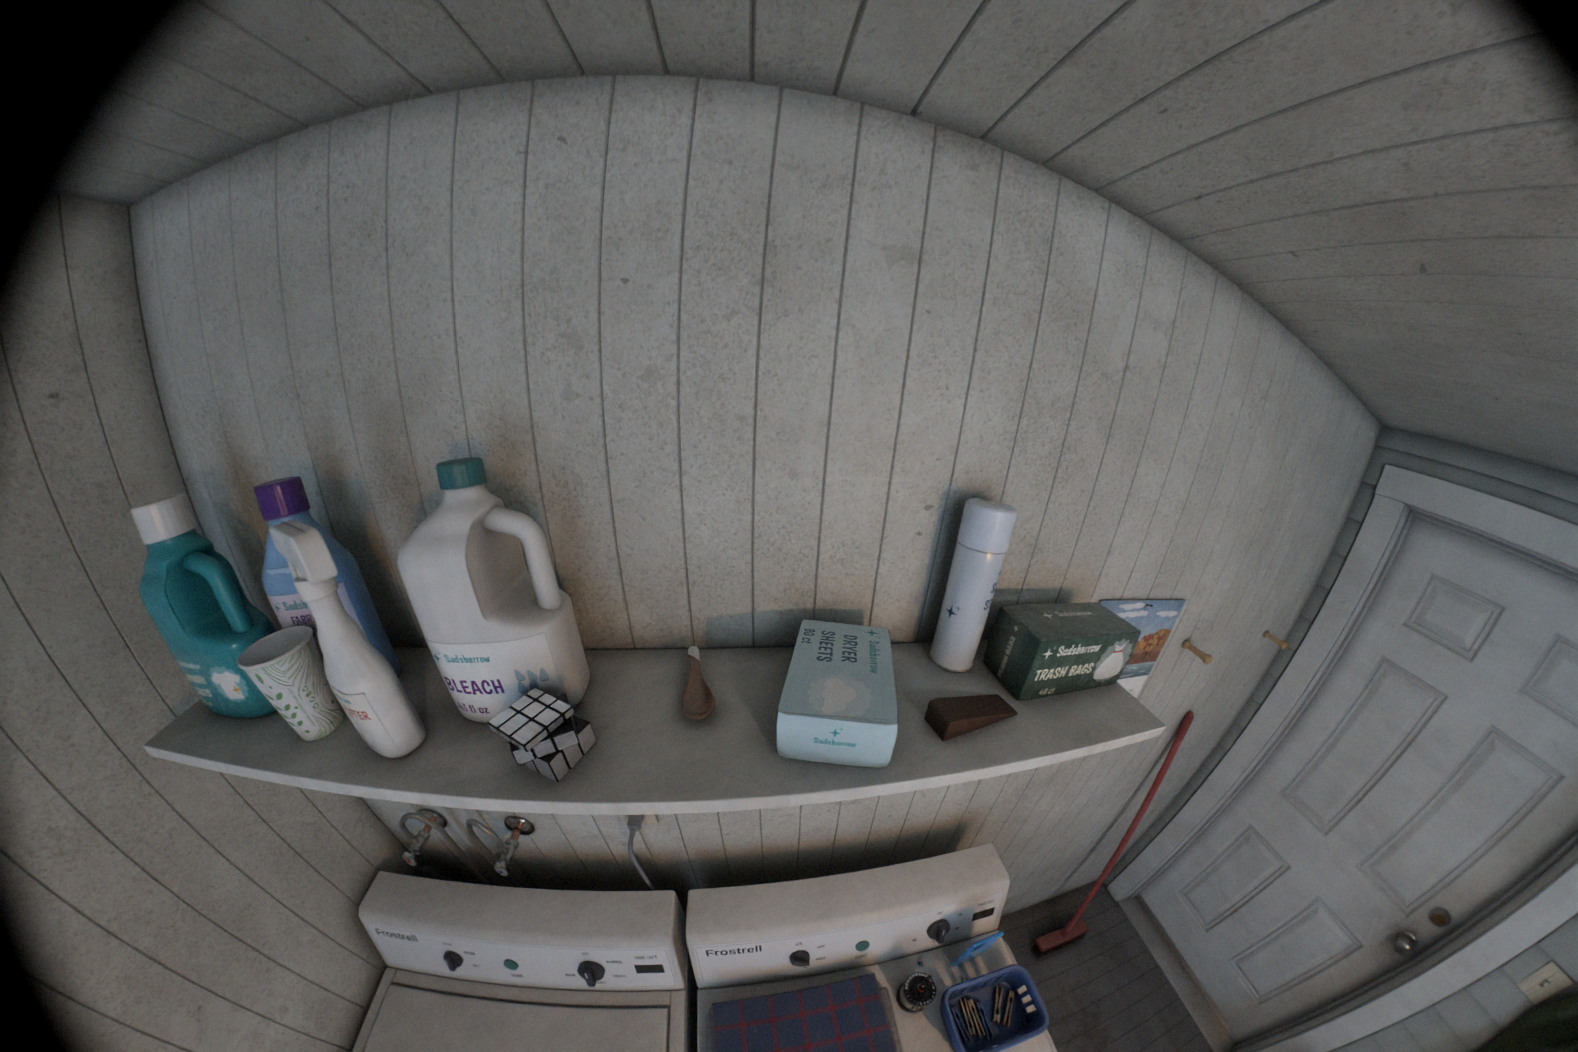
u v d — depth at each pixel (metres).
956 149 0.295
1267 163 0.181
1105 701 0.488
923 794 0.799
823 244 0.328
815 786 0.340
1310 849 0.846
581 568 0.429
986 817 0.927
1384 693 0.707
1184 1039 0.926
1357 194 0.152
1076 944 1.355
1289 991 0.752
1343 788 0.787
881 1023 0.538
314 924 0.328
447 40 0.113
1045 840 1.122
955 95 0.234
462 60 0.137
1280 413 0.538
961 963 0.676
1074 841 1.209
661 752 0.350
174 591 0.155
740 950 0.600
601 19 0.141
